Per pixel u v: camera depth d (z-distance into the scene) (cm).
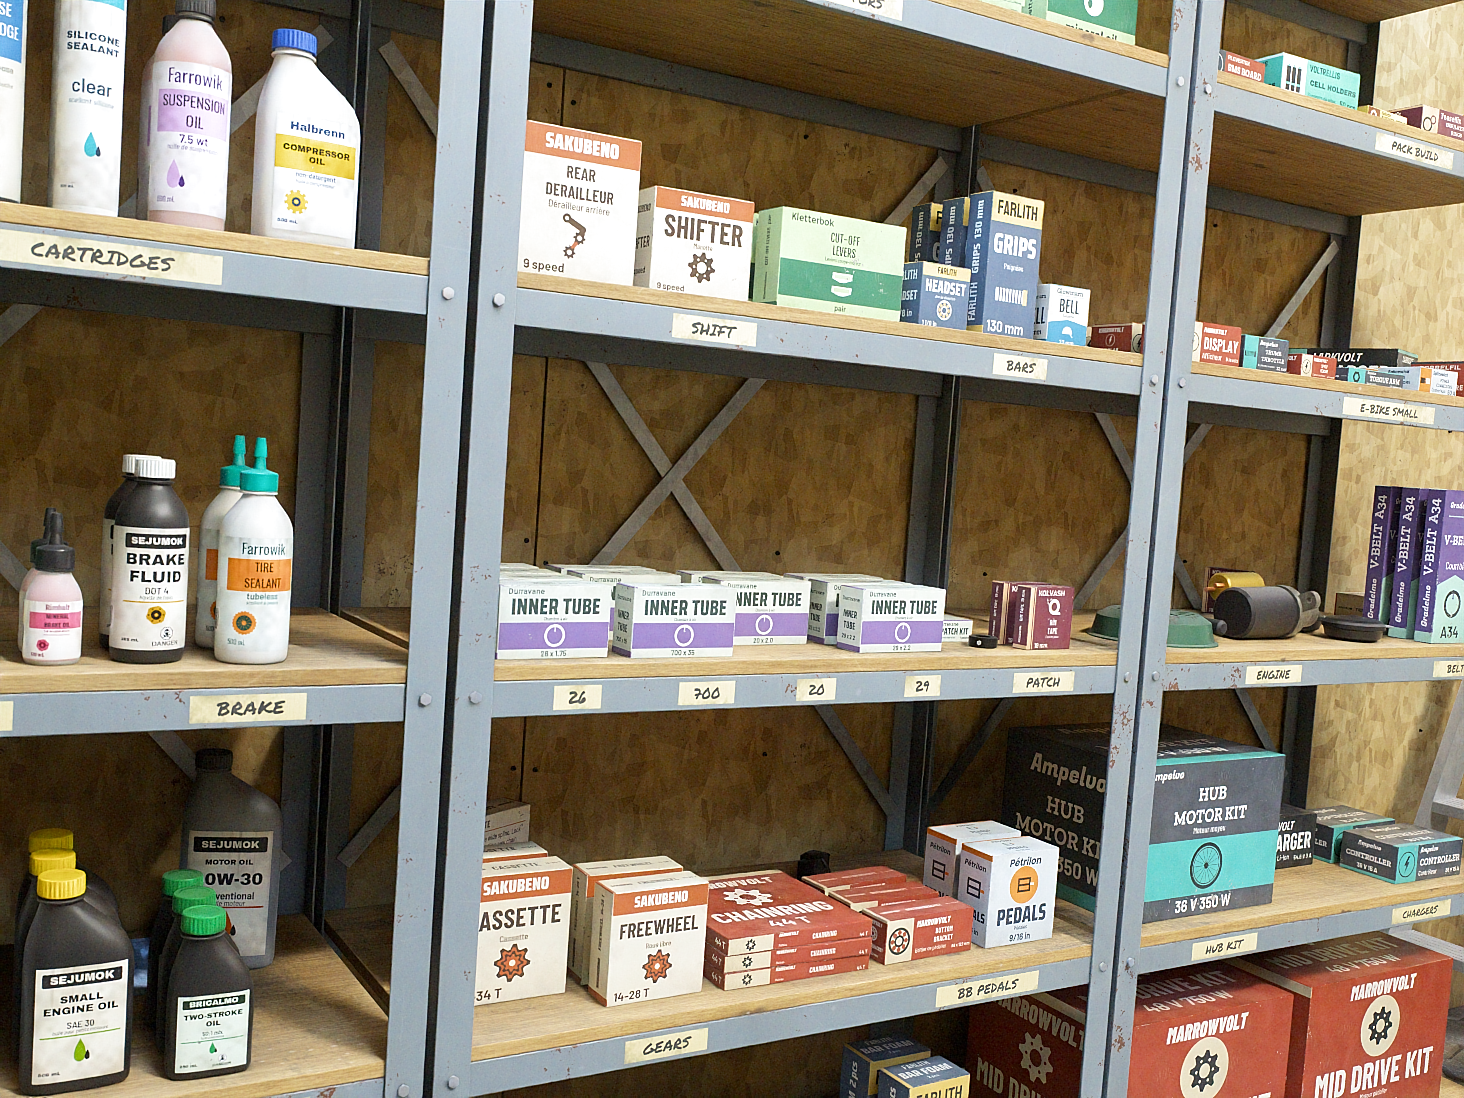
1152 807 192.2
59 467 157.6
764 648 162.7
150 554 124.0
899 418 216.5
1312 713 267.2
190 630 146.4
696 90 191.4
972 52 175.6
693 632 151.4
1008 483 228.8
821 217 155.8
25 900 130.0
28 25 152.3
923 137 211.4
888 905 176.1
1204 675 189.8
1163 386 181.8
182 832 153.4
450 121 130.3
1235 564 258.5
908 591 167.1
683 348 193.9
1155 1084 196.6
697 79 191.4
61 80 117.4
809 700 157.1
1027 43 164.6
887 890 182.2
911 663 164.1
